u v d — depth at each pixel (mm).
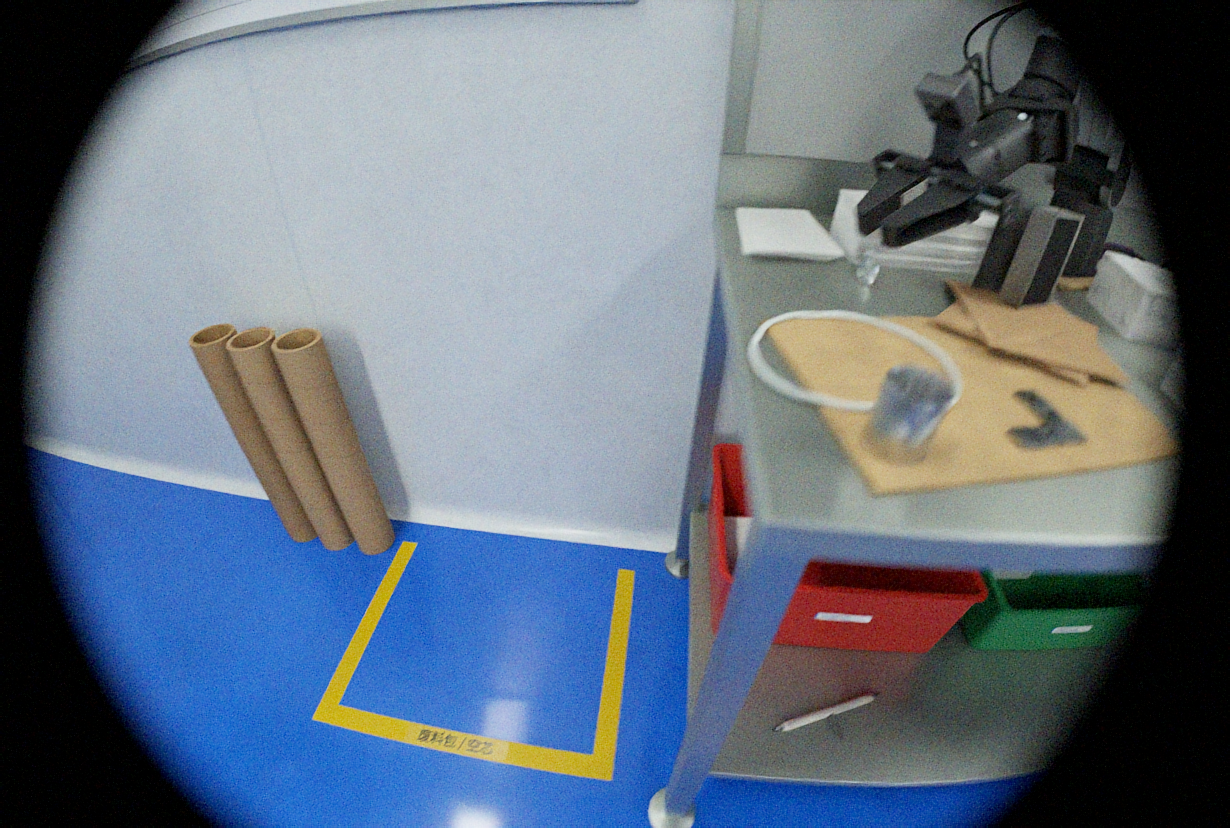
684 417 1049
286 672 988
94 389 1286
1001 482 288
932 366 389
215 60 738
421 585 1178
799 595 742
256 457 1087
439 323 995
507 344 1002
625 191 800
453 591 1168
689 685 789
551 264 890
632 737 913
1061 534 254
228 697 931
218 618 1076
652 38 668
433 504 1333
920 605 724
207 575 1168
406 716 933
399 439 1205
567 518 1291
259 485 1405
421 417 1152
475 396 1093
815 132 668
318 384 951
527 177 807
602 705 962
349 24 695
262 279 988
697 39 661
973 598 695
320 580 1178
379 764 857
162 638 1018
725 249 604
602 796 829
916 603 722
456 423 1148
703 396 905
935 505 275
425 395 1111
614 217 827
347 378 1114
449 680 997
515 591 1171
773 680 792
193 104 786
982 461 299
